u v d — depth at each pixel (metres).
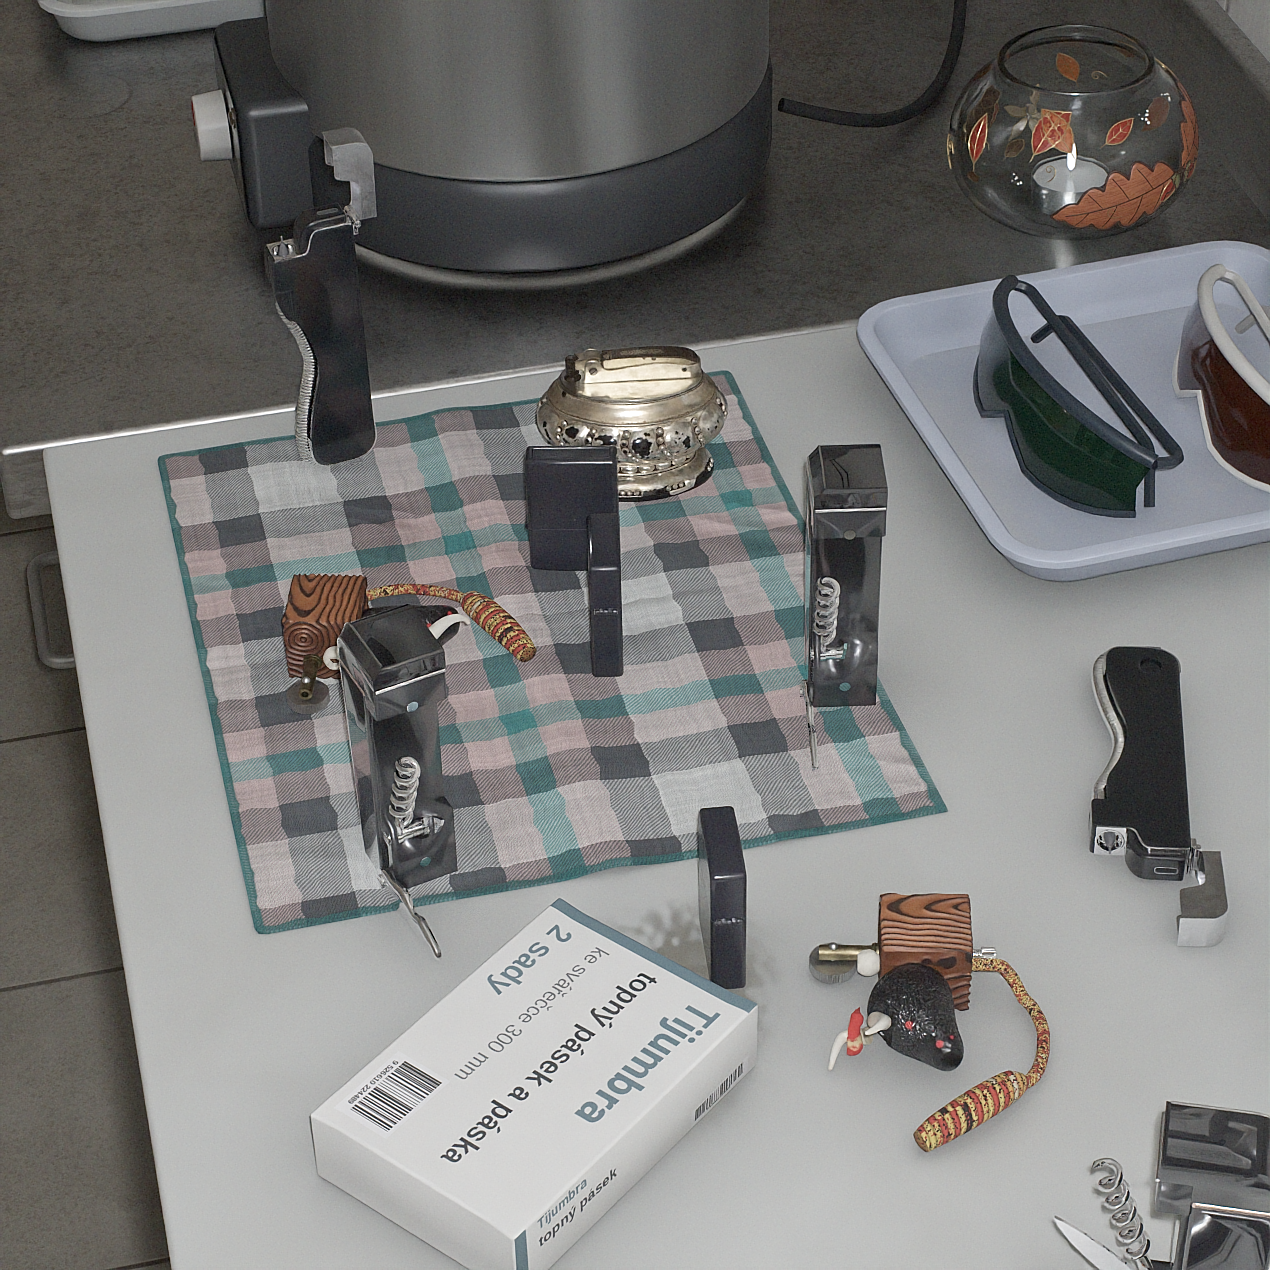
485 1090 1.001
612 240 1.427
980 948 1.092
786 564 1.271
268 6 1.442
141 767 1.178
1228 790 1.157
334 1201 1.004
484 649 1.229
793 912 1.109
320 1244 0.990
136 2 1.628
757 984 1.080
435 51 1.363
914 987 1.041
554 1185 0.968
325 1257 0.986
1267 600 1.248
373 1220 0.998
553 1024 1.024
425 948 1.097
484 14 1.347
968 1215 0.995
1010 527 1.286
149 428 1.362
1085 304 1.411
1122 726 1.171
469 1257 0.976
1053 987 1.076
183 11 1.643
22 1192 2.189
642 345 1.407
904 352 1.389
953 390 1.368
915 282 1.445
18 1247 2.149
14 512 1.371
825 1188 1.005
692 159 1.427
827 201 1.506
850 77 1.606
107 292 1.451
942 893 1.115
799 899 1.114
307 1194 1.007
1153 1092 1.036
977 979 1.080
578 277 1.454
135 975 1.089
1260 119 1.472
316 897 1.117
